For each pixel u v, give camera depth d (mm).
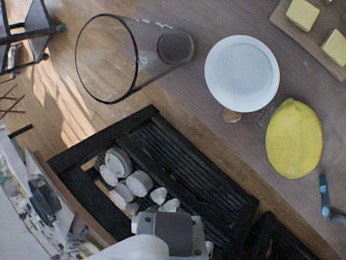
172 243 148
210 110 308
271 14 206
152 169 1175
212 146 1454
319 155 196
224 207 1477
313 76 215
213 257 1220
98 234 750
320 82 212
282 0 188
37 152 838
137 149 1220
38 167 773
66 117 2283
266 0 207
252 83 252
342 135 216
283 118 206
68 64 1919
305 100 232
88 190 915
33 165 861
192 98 315
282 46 222
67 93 2100
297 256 1308
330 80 204
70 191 862
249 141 294
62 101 2212
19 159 2419
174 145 1485
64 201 759
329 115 219
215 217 1145
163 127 1473
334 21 163
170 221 161
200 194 1542
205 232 1146
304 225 1285
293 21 177
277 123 211
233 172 1446
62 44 1866
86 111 2025
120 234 846
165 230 153
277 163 218
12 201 3451
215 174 1405
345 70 179
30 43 1878
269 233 1236
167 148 1541
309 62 211
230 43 213
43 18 1604
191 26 271
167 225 157
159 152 1598
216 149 1446
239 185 1460
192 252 153
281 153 207
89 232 797
